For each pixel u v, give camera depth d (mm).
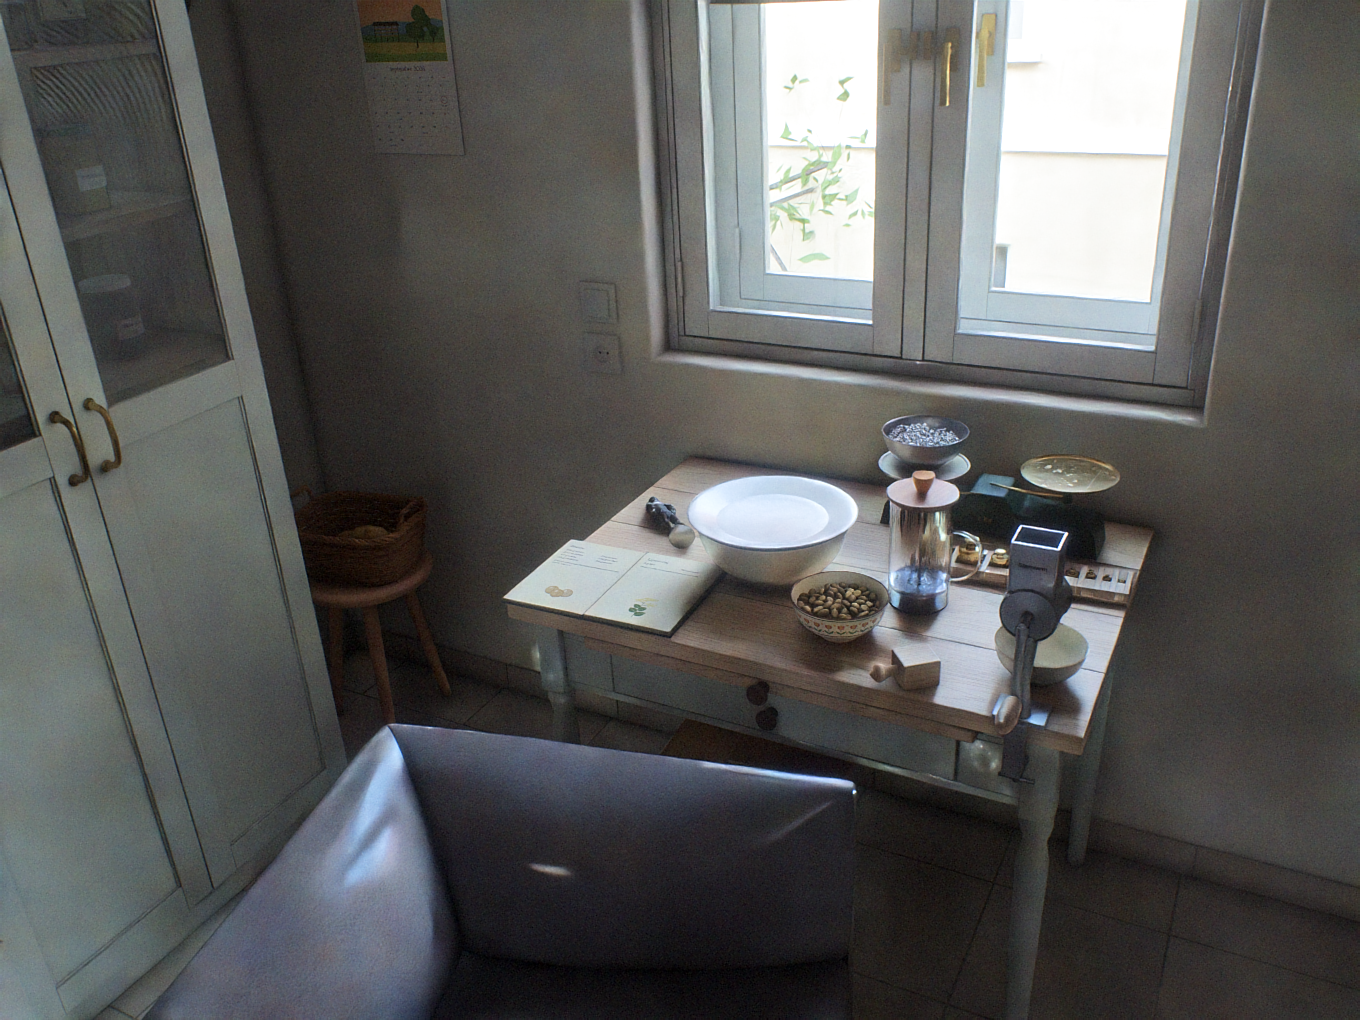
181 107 1949
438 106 2386
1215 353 1884
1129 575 1840
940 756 1674
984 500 1989
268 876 1390
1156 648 2139
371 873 1445
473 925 1557
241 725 2306
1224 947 2130
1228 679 2098
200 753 2214
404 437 2829
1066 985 2073
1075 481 1918
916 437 2052
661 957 1525
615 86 2186
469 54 2306
